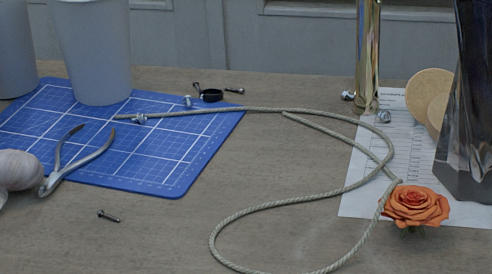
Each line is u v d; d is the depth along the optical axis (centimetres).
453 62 258.7
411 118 102.2
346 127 101.5
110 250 86.5
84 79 104.5
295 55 266.6
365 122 102.0
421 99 100.2
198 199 92.2
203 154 97.9
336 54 264.0
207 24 266.3
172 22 268.0
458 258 83.6
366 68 100.0
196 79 111.3
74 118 104.7
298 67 268.5
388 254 84.4
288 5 260.7
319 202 91.0
